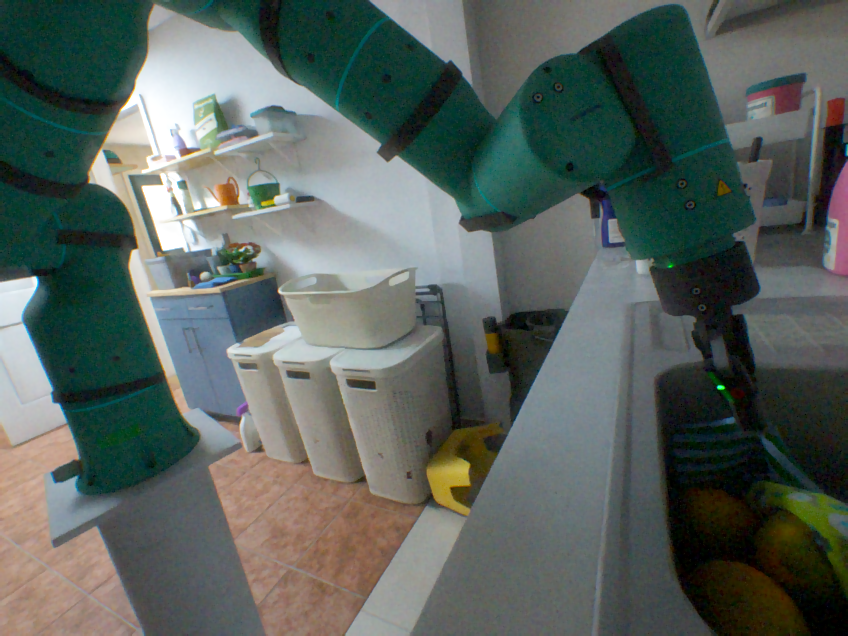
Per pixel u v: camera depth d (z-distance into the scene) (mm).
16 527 1808
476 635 207
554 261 1540
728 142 318
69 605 1353
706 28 1118
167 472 568
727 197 310
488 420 1764
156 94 2414
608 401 399
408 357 1425
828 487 421
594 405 396
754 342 482
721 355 320
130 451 558
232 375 2267
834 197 644
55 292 516
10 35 335
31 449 2558
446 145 394
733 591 264
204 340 2293
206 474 650
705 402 450
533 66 1379
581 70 293
